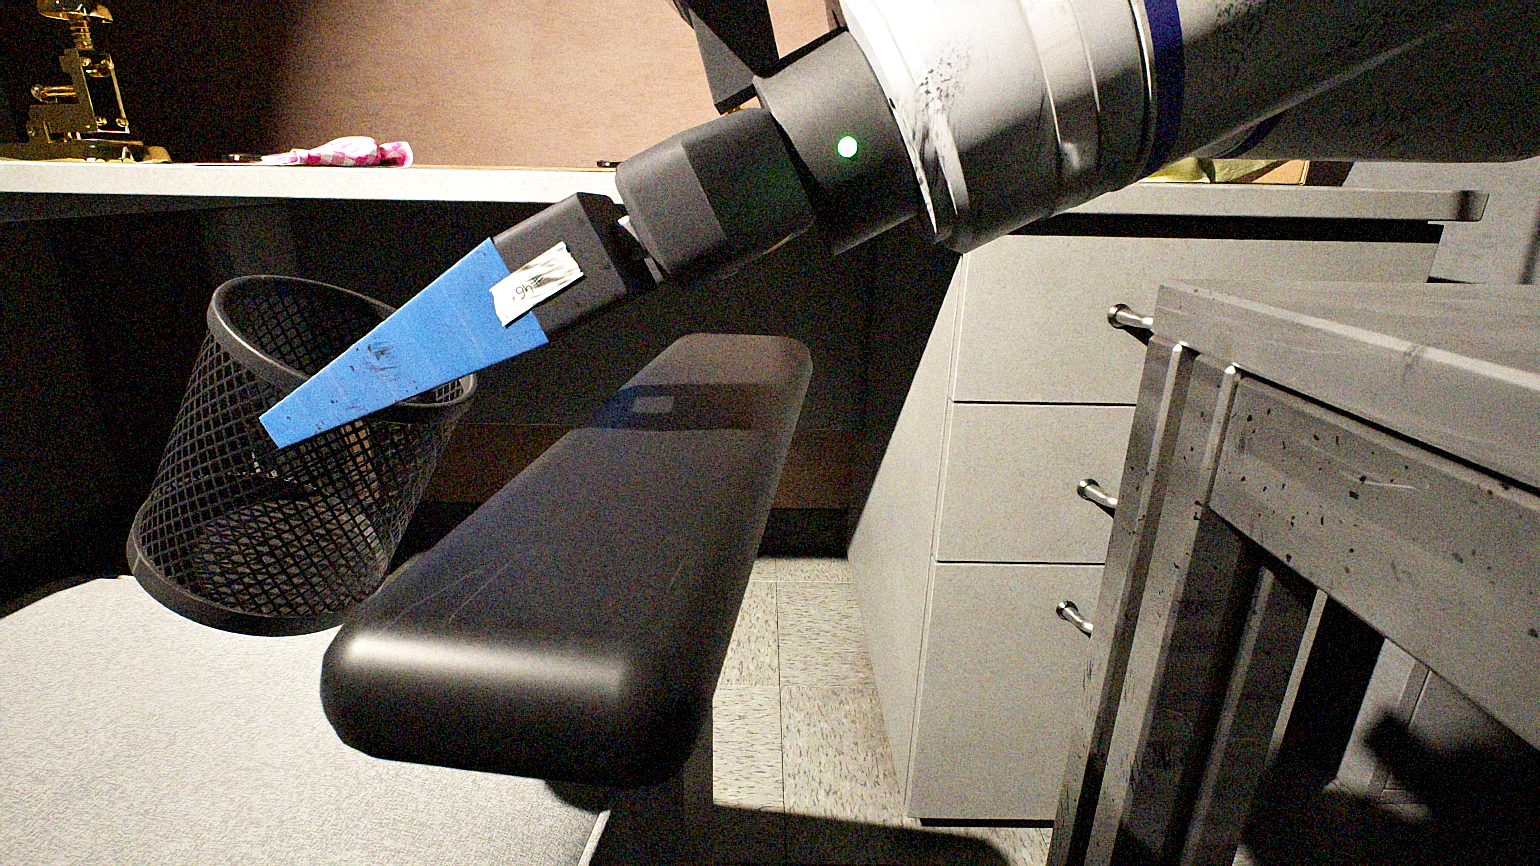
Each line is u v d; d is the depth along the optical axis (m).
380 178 0.599
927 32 0.178
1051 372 0.676
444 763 0.108
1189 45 0.177
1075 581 0.750
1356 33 0.184
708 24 0.208
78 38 0.629
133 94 1.221
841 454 1.438
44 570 1.295
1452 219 0.613
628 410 0.205
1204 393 0.190
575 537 0.134
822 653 1.196
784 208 0.192
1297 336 0.158
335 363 0.195
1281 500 0.165
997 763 0.827
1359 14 0.180
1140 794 0.225
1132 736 0.223
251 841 0.307
